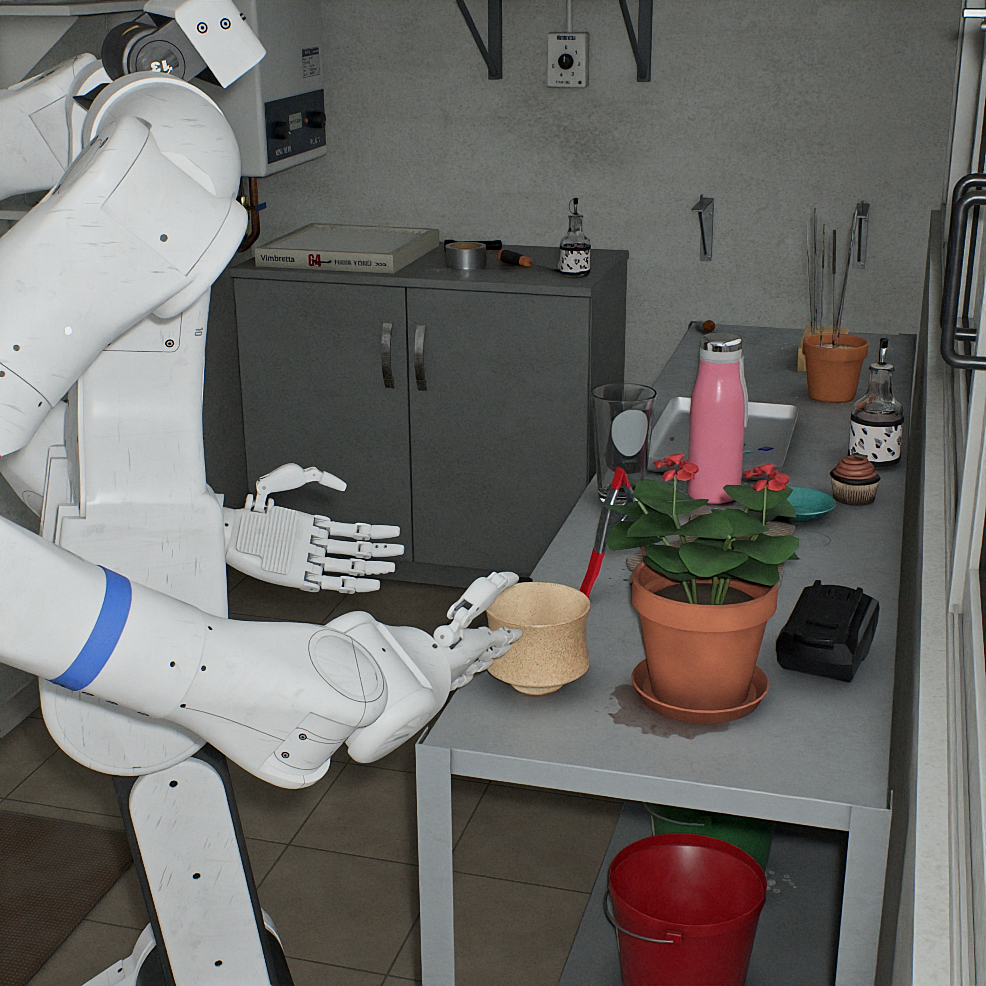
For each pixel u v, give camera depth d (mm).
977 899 904
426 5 3735
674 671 1404
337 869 2654
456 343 3527
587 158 3755
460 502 3667
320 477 1508
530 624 1515
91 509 1161
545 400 3514
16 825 2776
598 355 3550
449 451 3628
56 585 920
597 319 3500
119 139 917
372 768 2979
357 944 2454
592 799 2866
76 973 2390
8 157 1332
